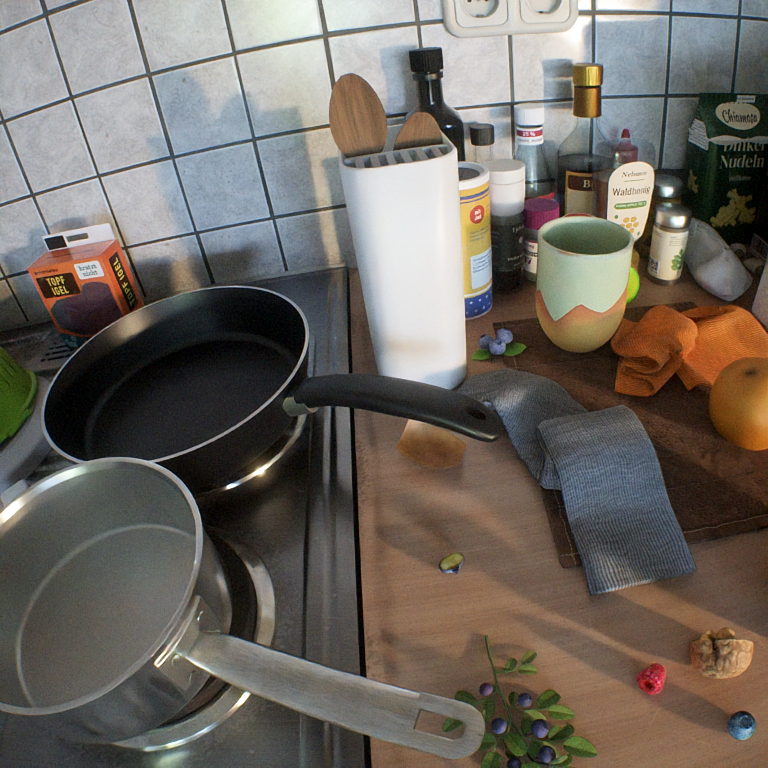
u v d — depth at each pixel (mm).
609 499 336
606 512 333
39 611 304
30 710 192
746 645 228
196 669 248
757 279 553
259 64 525
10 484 437
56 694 258
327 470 413
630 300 530
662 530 317
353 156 383
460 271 409
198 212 624
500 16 500
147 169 584
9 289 660
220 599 279
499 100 567
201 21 490
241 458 384
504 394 409
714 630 269
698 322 466
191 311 536
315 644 300
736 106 534
